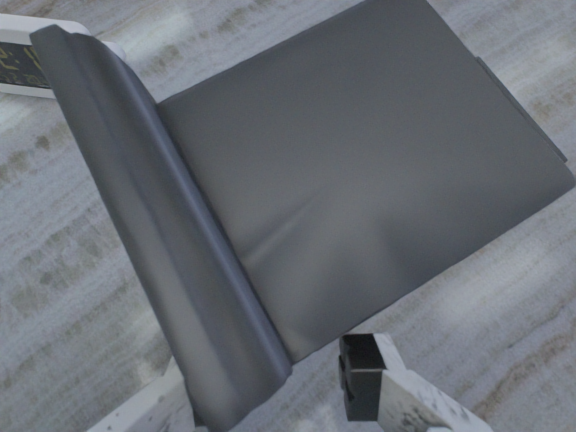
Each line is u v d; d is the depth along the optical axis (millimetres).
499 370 275
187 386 66
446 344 281
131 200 73
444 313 287
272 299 89
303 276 90
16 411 273
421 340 282
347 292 89
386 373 84
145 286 69
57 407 274
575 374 273
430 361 277
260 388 66
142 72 359
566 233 304
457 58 106
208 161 98
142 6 383
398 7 111
